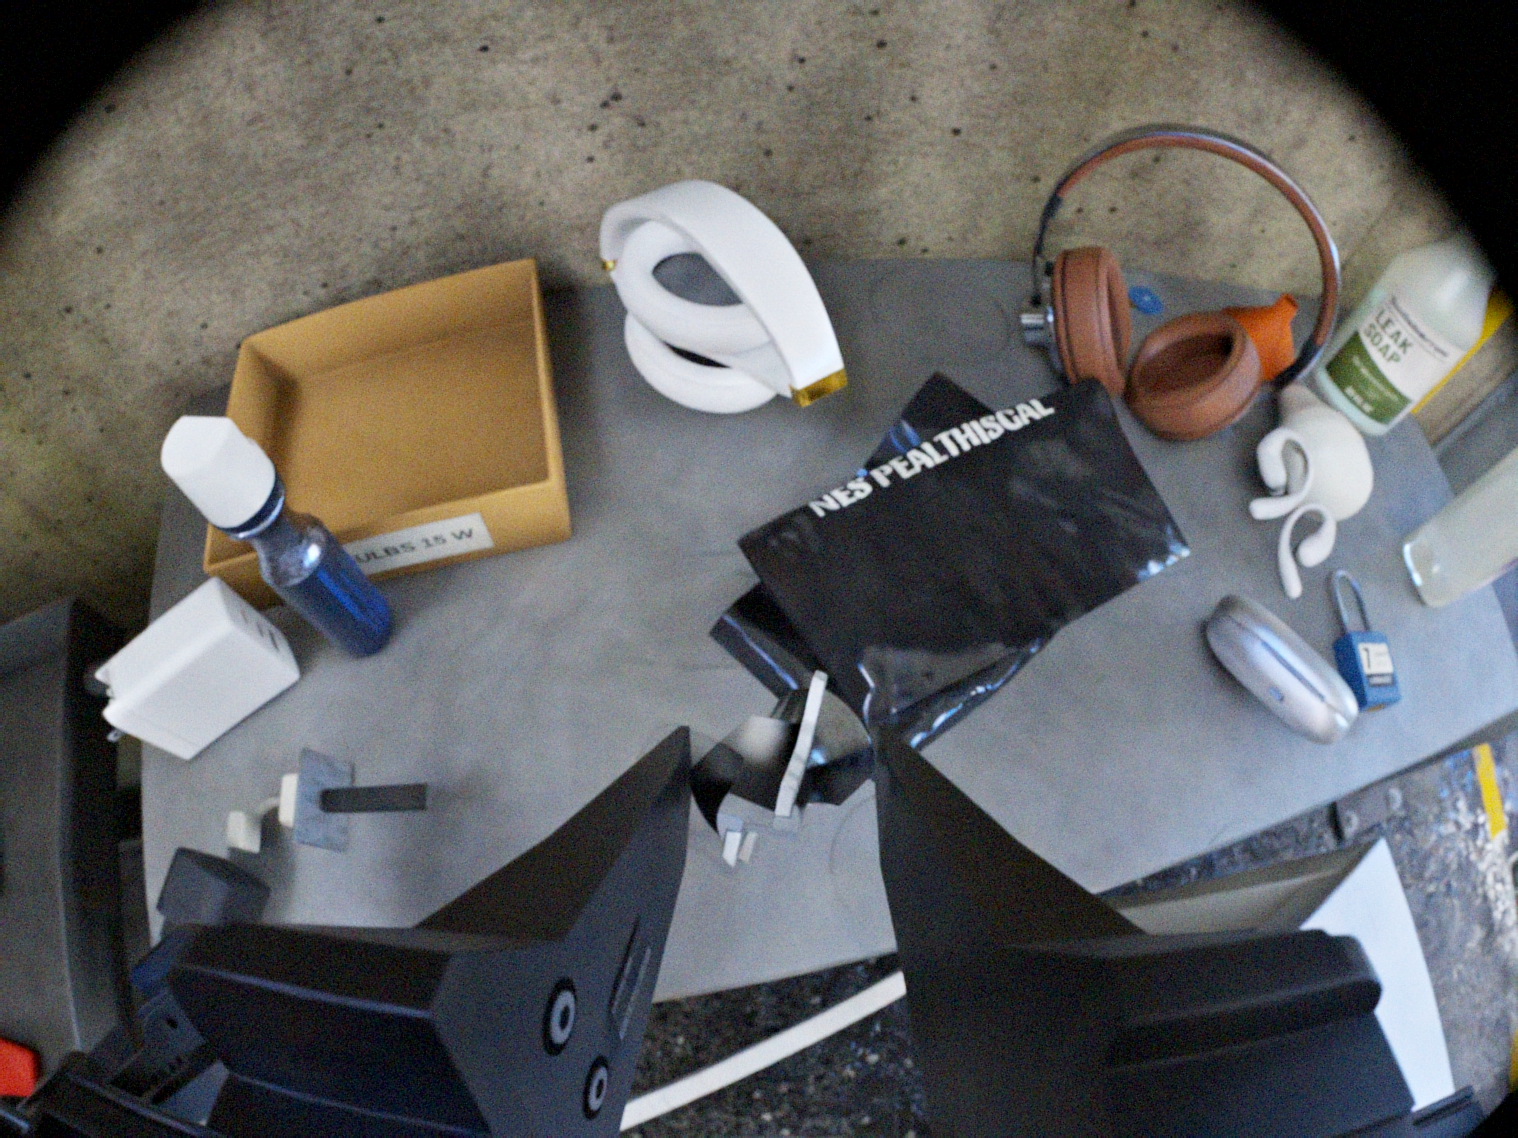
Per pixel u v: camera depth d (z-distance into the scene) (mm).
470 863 313
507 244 365
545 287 404
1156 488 382
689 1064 1091
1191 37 244
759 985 1131
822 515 343
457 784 322
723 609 349
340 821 309
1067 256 338
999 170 359
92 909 339
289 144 255
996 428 351
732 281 279
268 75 212
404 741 327
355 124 259
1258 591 366
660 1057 1093
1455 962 1129
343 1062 53
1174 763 335
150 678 257
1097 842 323
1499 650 369
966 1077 79
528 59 254
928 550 335
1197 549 371
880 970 1141
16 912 358
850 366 394
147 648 259
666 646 343
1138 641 353
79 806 348
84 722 366
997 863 84
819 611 322
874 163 352
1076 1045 53
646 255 320
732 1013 1117
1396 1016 291
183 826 310
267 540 238
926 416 361
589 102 287
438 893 308
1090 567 339
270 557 247
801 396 302
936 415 361
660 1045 1098
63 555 473
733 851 97
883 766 116
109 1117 58
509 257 375
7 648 380
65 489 408
